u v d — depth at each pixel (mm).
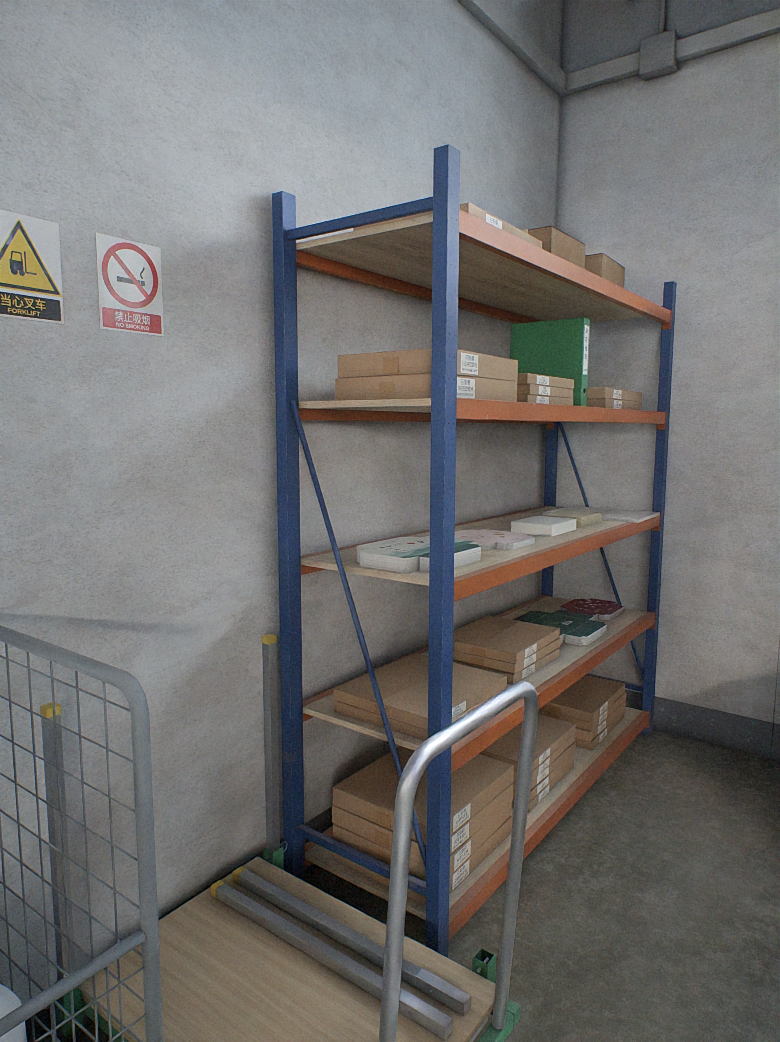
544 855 2284
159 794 1730
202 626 1795
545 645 2387
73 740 1535
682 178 2934
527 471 3238
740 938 1915
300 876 2082
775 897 2084
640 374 3118
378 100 2186
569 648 2584
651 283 3051
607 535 2519
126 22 1502
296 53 1898
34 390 1408
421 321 2465
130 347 1570
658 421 2905
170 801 1758
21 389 1387
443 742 1013
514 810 1320
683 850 2314
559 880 2158
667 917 1996
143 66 1542
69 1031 1441
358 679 2064
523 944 1890
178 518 1710
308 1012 1410
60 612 1488
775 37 2688
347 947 1583
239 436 1844
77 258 1457
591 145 3145
